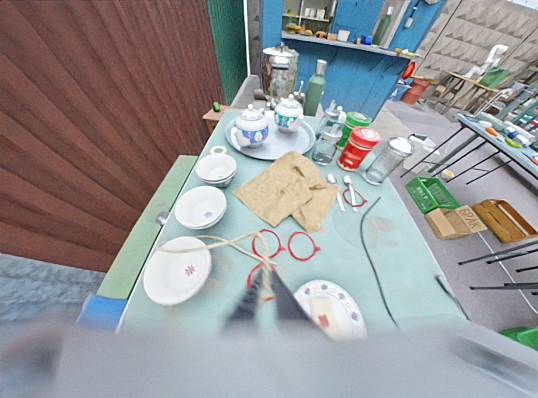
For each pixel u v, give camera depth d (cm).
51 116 37.4
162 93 83.1
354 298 26.3
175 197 73.0
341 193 41.8
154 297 18.8
